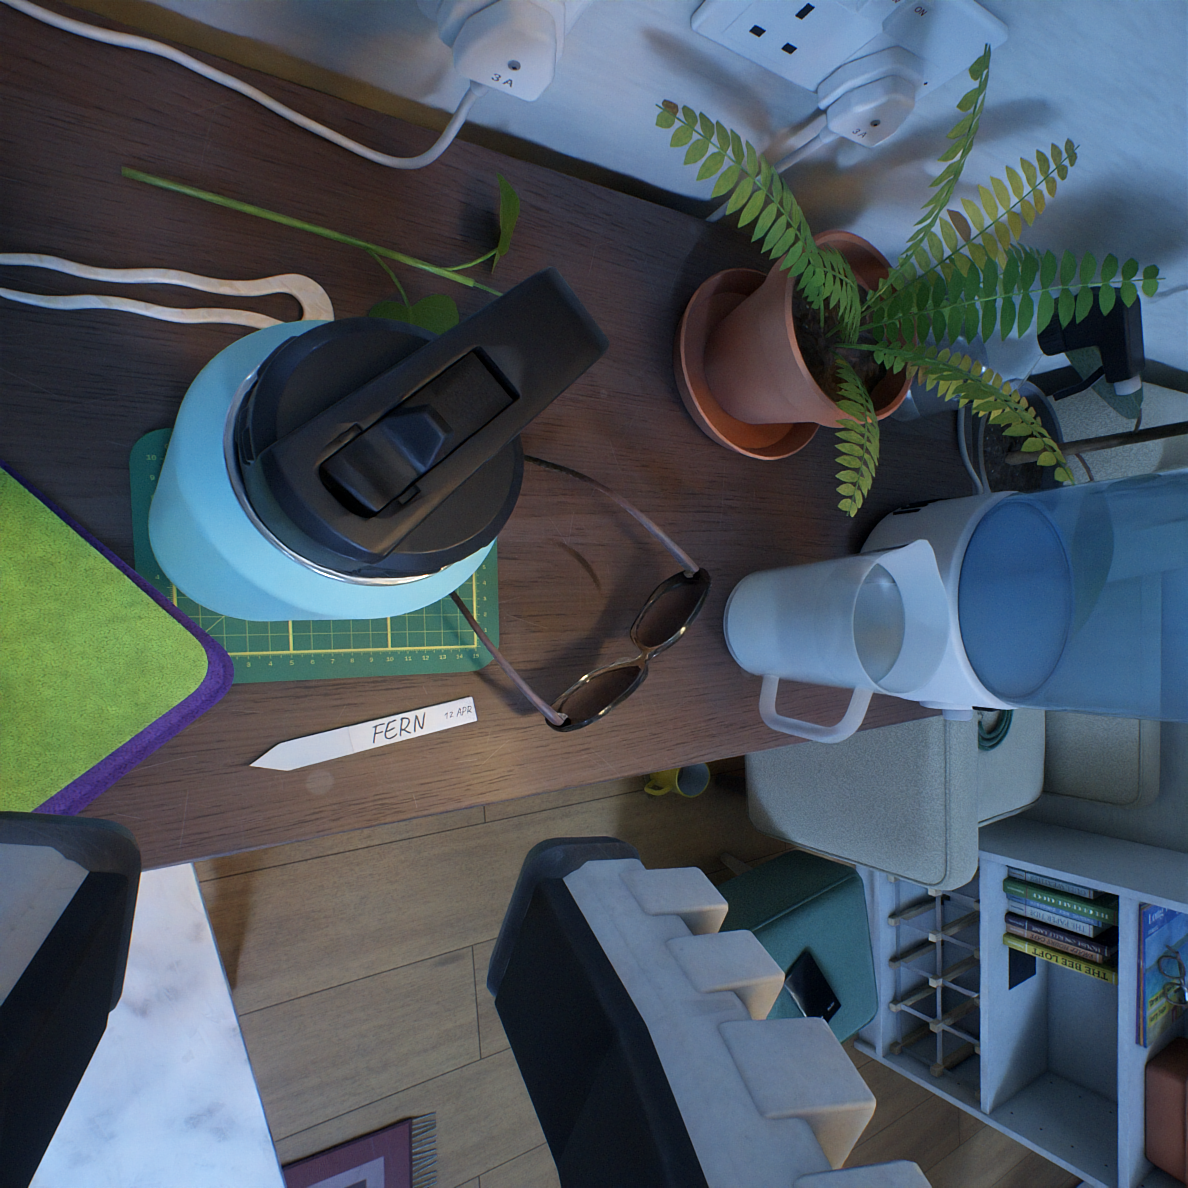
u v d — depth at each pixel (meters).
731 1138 0.055
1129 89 0.455
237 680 0.384
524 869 0.082
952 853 1.116
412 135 0.425
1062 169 0.441
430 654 0.441
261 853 1.116
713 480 0.560
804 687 0.624
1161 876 1.396
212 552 0.206
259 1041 1.125
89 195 0.345
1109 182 0.557
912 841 1.147
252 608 0.271
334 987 1.183
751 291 0.560
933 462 0.711
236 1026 0.490
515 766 0.478
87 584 0.346
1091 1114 1.615
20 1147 0.051
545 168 0.473
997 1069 1.637
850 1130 0.062
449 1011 1.294
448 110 0.449
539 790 0.489
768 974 0.073
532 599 0.480
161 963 0.465
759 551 0.589
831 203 0.571
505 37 0.305
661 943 0.073
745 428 0.568
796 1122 0.058
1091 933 1.488
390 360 0.183
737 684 0.582
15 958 0.052
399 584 0.215
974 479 0.710
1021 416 0.403
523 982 0.079
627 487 0.517
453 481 0.188
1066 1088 1.701
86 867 0.062
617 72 0.422
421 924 1.259
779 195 0.396
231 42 0.392
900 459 0.683
